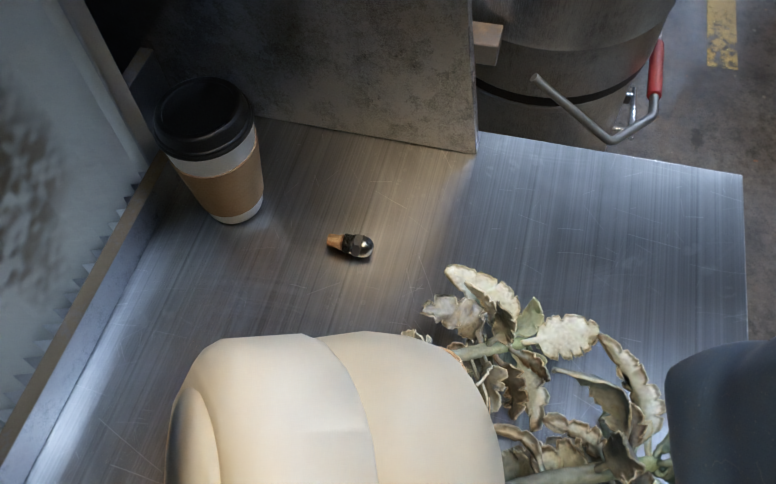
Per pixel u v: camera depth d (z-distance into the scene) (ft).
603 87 3.530
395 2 1.357
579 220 1.576
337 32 1.469
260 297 1.506
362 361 0.932
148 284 1.539
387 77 1.546
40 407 1.310
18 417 1.278
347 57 1.526
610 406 1.199
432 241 1.565
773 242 4.870
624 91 3.871
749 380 0.326
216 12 1.516
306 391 0.838
